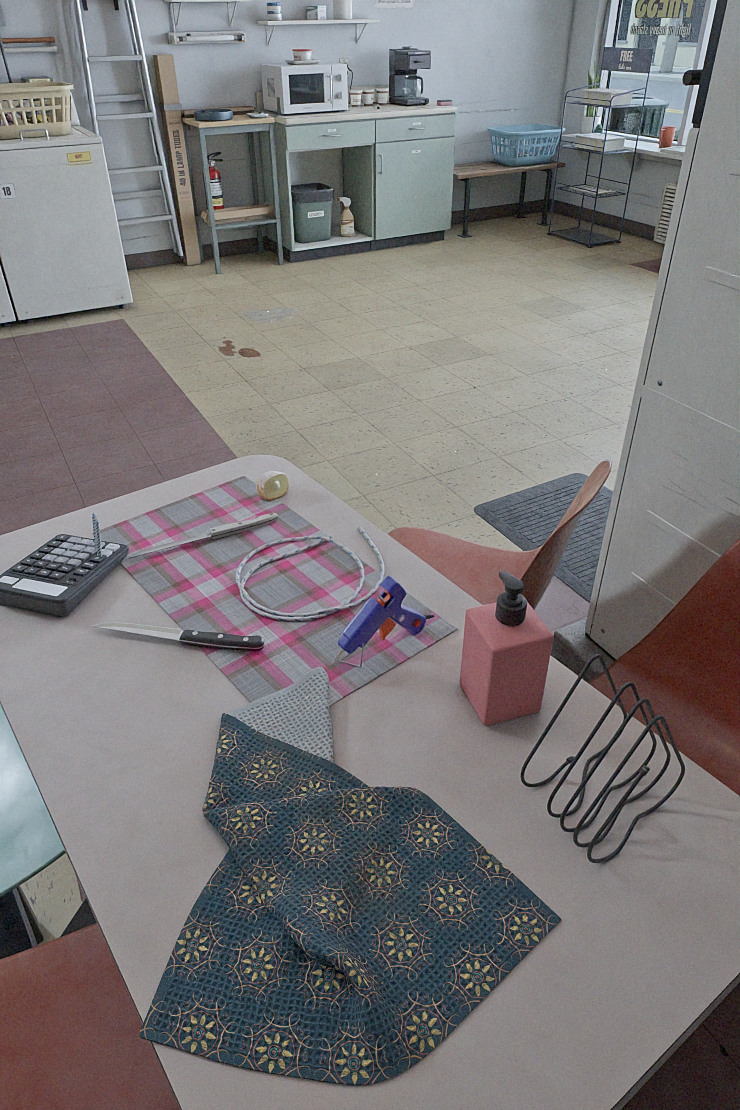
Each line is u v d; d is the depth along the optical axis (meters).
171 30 4.658
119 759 0.876
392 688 0.962
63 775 0.858
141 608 1.098
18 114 4.052
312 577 1.150
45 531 1.265
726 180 1.184
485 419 3.269
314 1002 0.656
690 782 0.840
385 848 0.774
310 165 5.458
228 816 0.786
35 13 4.312
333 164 5.532
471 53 5.604
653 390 1.434
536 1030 0.638
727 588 1.213
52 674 0.990
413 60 5.107
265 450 3.061
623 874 0.752
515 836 0.788
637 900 0.730
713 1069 1.260
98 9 4.437
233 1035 0.636
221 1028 0.640
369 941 0.698
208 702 0.946
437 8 5.327
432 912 0.720
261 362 3.832
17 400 3.488
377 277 5.033
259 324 4.300
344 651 0.970
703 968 0.678
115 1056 0.890
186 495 1.354
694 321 1.311
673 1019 0.644
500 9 5.537
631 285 4.823
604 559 1.702
